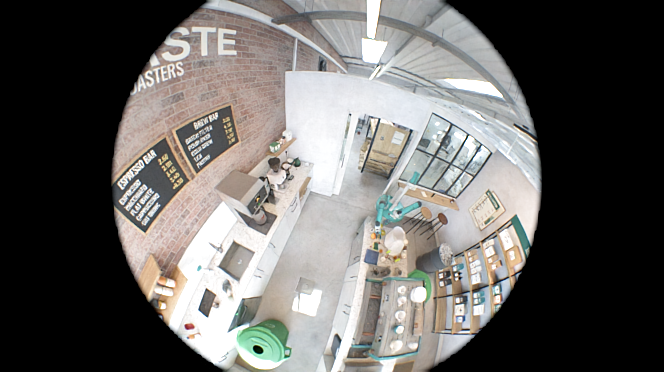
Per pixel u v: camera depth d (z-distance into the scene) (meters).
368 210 2.964
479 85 1.252
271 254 1.522
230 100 0.897
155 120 0.288
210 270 0.841
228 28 0.387
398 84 5.703
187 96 0.465
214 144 0.895
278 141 1.874
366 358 0.426
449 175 4.089
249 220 1.442
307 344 0.891
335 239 2.360
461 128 1.221
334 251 2.175
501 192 0.862
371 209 2.994
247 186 1.054
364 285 1.087
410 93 1.263
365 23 1.033
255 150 1.577
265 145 1.769
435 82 2.886
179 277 0.440
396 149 3.146
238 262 1.207
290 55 1.382
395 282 0.773
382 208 1.434
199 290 0.656
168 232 0.493
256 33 0.667
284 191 1.935
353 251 1.852
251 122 1.321
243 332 0.571
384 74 5.579
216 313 0.556
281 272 1.761
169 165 0.489
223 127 0.935
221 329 0.440
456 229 1.817
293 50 1.368
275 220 1.581
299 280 1.714
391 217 1.466
